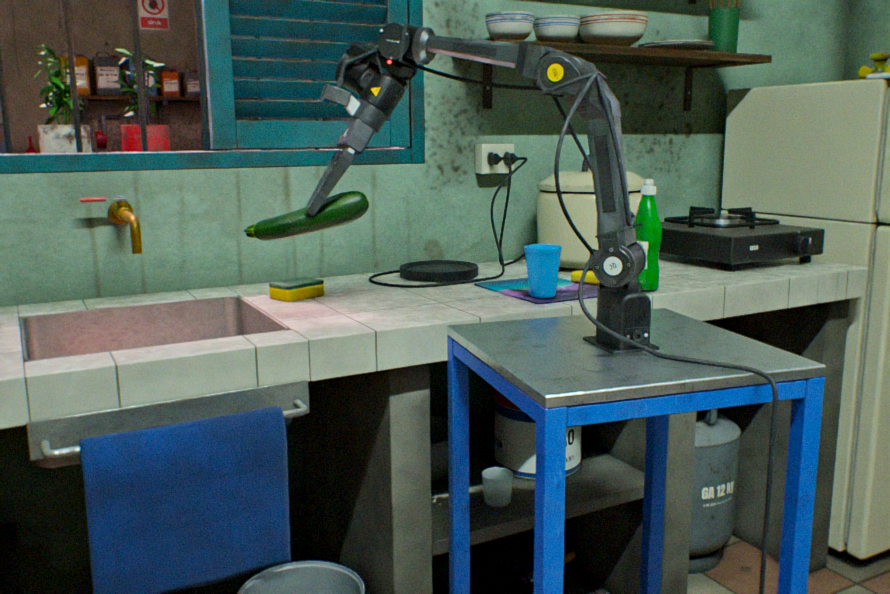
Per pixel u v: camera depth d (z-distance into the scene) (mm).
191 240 1719
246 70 1729
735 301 1746
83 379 1141
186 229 1710
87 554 1724
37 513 1662
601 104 1144
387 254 1942
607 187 1164
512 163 1983
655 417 1475
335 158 1331
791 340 2065
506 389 1106
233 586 1894
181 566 1177
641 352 1171
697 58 2039
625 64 2186
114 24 5611
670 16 2232
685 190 2365
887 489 2086
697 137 2353
